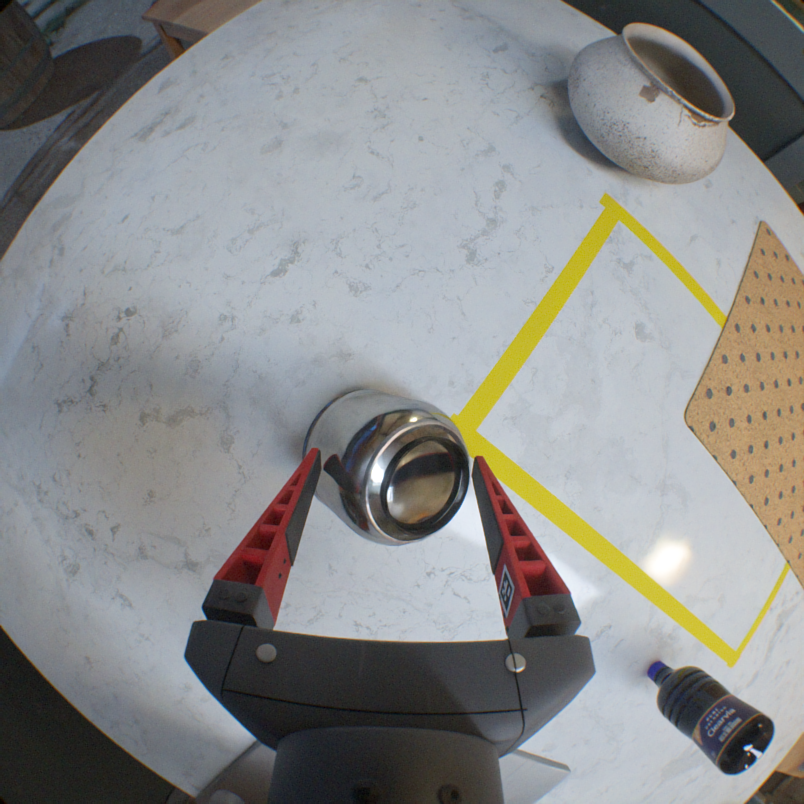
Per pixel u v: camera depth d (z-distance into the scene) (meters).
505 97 0.326
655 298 0.323
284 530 0.141
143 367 0.290
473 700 0.079
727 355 0.324
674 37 0.203
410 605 0.295
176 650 0.278
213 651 0.084
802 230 0.355
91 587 0.274
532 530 0.304
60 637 0.266
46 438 0.279
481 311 0.310
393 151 0.314
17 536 0.269
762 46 0.244
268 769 0.261
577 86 0.252
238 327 0.297
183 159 0.301
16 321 0.280
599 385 0.314
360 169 0.311
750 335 0.328
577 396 0.312
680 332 0.324
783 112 0.312
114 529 0.280
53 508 0.275
